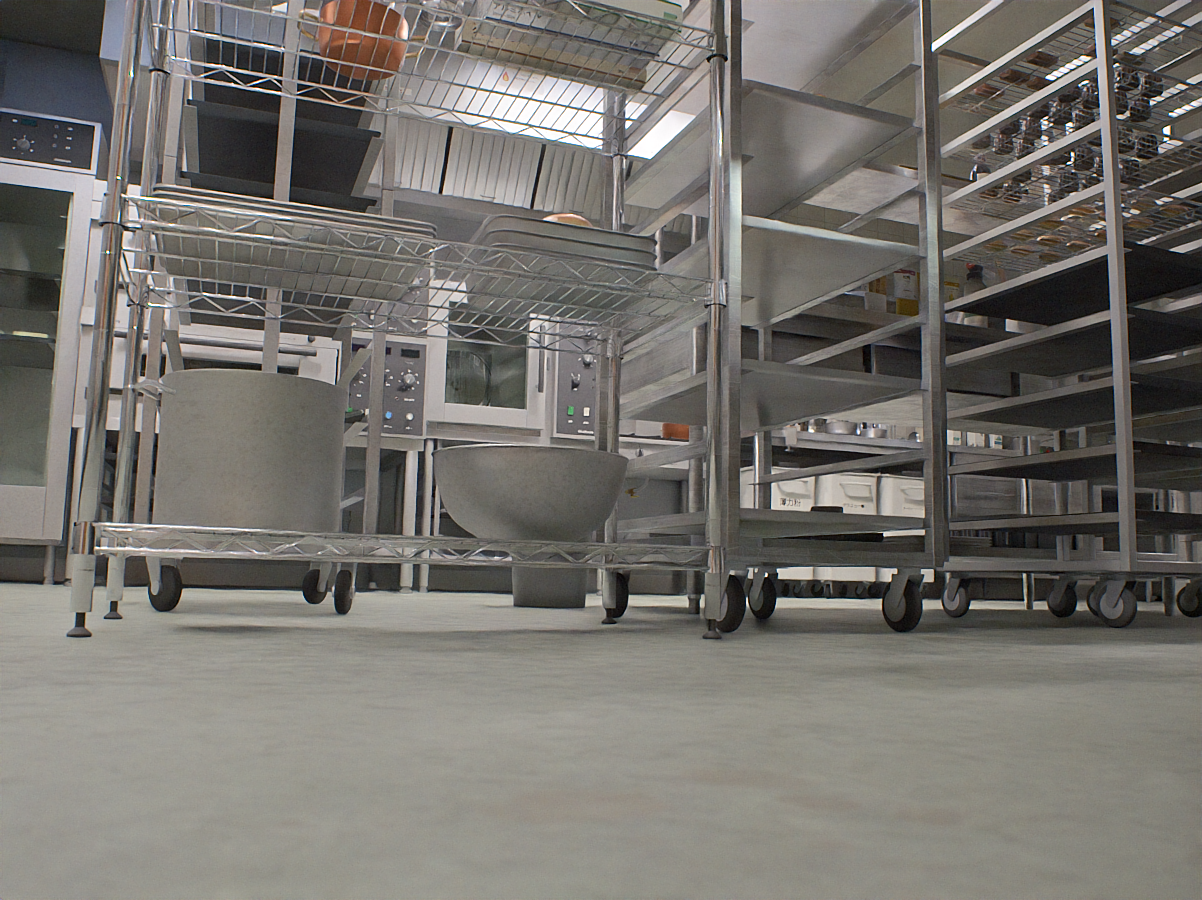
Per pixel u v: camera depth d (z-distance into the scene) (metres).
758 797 0.409
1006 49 4.349
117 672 0.806
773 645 1.361
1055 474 2.651
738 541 1.612
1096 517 2.210
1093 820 0.376
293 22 2.041
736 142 1.690
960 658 1.191
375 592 3.953
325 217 1.396
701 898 0.277
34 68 4.472
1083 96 2.494
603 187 2.258
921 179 1.850
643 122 1.894
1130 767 0.488
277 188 1.995
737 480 1.623
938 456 1.781
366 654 1.054
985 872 0.306
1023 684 0.892
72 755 0.454
